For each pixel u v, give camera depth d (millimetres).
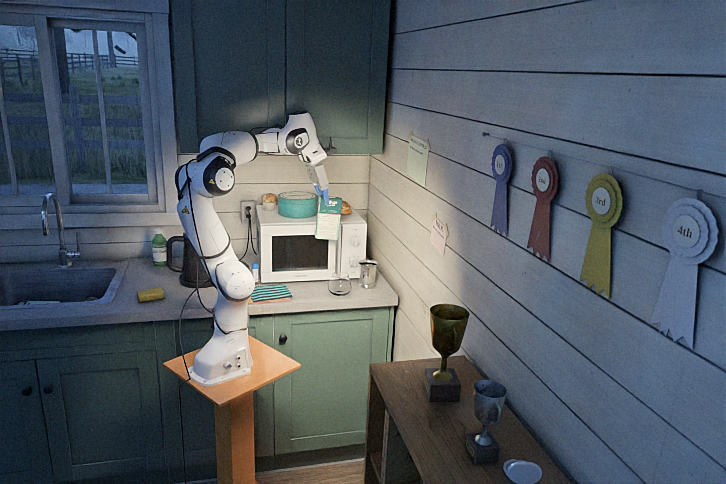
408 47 2083
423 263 2006
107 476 2296
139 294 2087
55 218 2411
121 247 2539
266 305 2117
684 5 839
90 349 2041
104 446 2187
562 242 1167
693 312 834
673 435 889
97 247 2513
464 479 1123
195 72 2095
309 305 2162
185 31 2036
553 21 1170
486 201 1502
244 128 2205
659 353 912
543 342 1251
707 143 808
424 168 1955
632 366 975
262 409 2304
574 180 1119
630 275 972
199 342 2148
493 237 1469
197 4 2025
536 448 1227
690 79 834
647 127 921
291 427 2377
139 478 2336
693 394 848
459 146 1662
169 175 2475
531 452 1214
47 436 2113
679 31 849
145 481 2348
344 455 2566
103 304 2050
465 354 1670
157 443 2232
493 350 1491
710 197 806
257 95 2177
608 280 1021
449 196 1750
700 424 837
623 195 982
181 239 2233
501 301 1438
